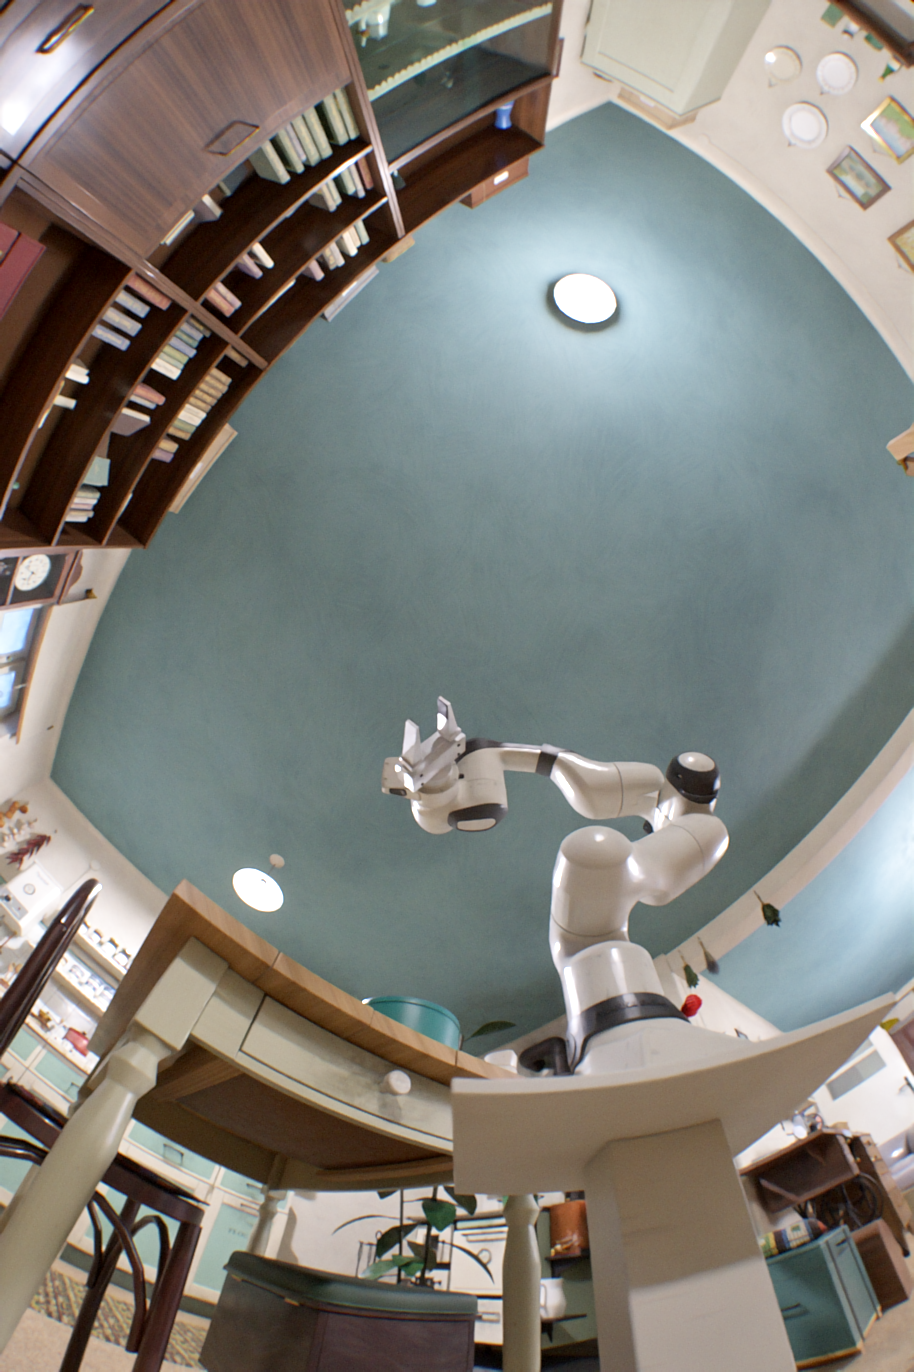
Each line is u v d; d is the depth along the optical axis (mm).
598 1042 314
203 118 279
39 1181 104
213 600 1960
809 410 1417
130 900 2387
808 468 1524
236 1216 951
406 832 2266
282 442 1711
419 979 2640
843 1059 183
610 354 1484
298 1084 352
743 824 2134
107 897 2253
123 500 1293
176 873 2541
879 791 1836
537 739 2061
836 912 2334
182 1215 244
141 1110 602
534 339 1494
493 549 1817
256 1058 347
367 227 1114
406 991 2695
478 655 1962
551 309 1431
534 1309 183
